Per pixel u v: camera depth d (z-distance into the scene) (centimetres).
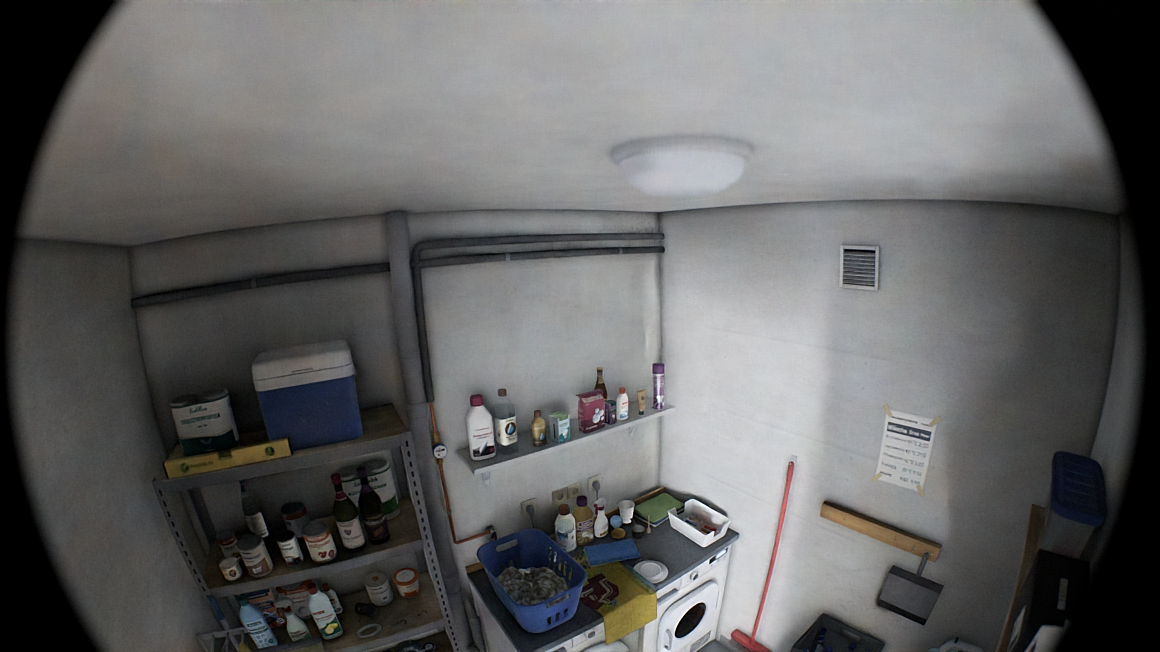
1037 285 85.8
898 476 134.9
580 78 39.9
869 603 143.9
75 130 19.4
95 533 53.7
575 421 211.4
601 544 206.4
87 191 36.0
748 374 193.6
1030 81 21.1
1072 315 75.7
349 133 49.5
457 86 39.4
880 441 141.3
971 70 24.6
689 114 52.4
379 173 78.0
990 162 53.2
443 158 72.5
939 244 113.7
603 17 27.2
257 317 131.8
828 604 162.1
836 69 32.7
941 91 31.5
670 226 220.9
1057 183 51.6
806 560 173.0
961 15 17.2
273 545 130.4
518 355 193.6
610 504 239.4
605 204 177.7
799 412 172.4
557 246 196.1
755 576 199.9
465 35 28.6
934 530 121.2
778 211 166.9
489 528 196.8
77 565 40.9
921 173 75.1
